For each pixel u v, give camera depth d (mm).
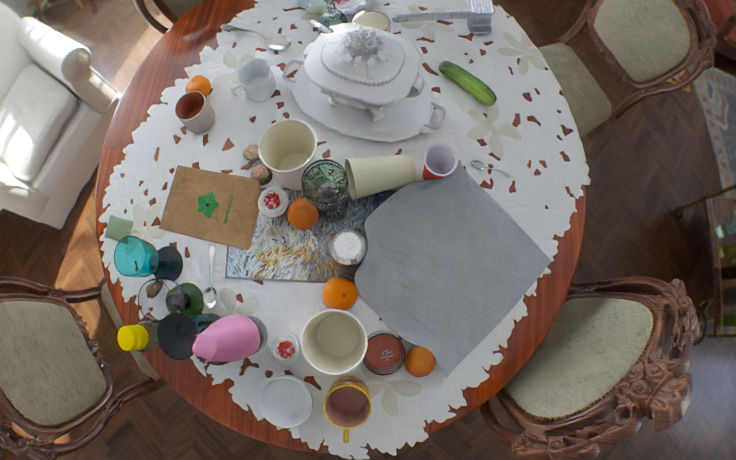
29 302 761
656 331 583
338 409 684
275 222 781
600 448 464
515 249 772
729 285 1238
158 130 837
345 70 677
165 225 780
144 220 784
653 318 610
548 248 773
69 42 1173
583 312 801
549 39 1838
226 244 768
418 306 744
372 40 637
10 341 622
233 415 689
